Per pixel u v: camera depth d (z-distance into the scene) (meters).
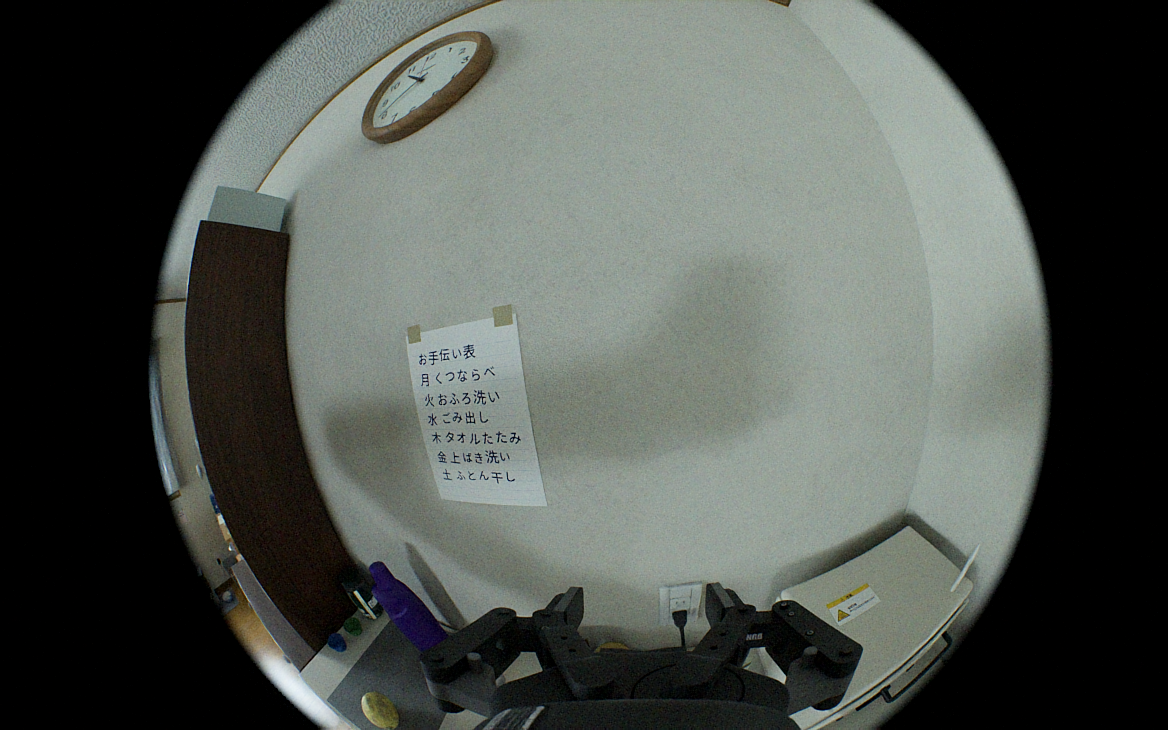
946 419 0.232
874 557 0.249
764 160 0.274
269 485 0.270
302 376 0.385
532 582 0.380
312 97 0.226
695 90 0.266
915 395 0.285
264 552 0.182
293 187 0.338
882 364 0.289
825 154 0.257
